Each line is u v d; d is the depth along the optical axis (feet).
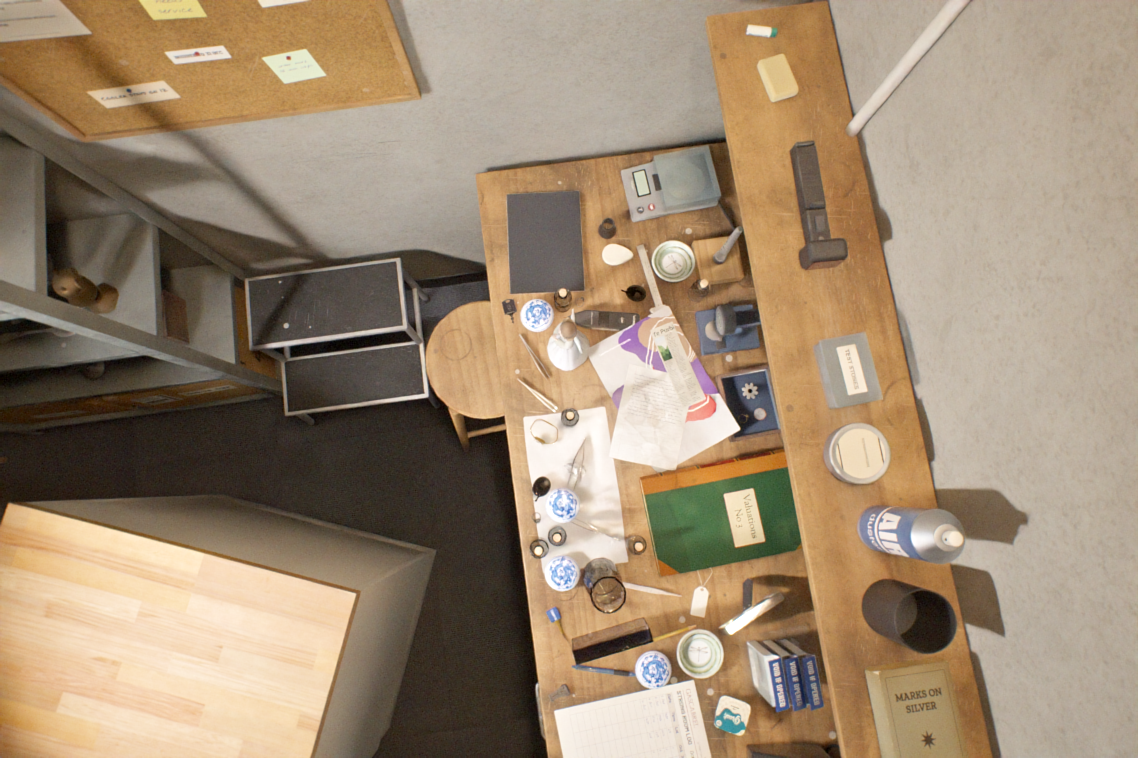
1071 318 2.306
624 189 5.242
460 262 7.423
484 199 5.226
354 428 7.835
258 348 6.455
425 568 7.182
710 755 4.614
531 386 5.004
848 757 3.089
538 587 4.784
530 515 4.860
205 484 7.730
